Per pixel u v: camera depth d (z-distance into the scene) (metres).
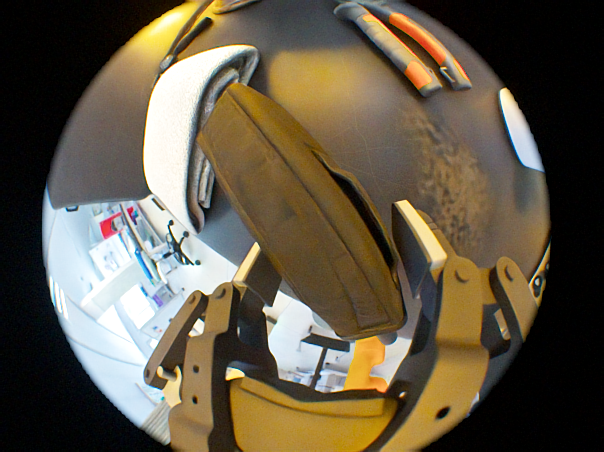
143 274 1.895
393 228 0.061
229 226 0.166
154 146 0.100
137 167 0.187
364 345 0.282
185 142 0.082
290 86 0.080
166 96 0.059
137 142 0.154
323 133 0.092
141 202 1.684
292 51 0.060
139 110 0.109
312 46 0.053
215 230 0.180
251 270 0.055
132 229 1.315
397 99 0.059
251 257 0.061
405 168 0.081
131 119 0.107
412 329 0.140
